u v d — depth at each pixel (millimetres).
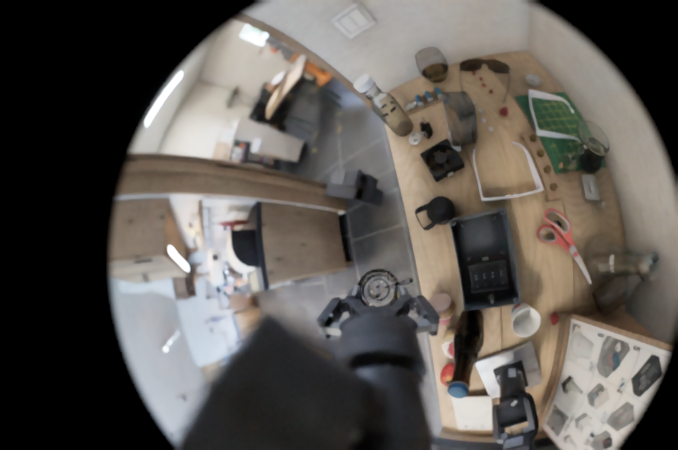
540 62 140
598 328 143
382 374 81
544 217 241
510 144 268
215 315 2797
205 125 1078
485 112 277
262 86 1624
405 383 79
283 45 744
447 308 324
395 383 76
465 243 344
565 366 213
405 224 1323
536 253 275
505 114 243
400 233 1351
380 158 1373
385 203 1391
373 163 1413
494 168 297
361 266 1579
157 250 241
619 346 85
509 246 292
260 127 1256
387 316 130
